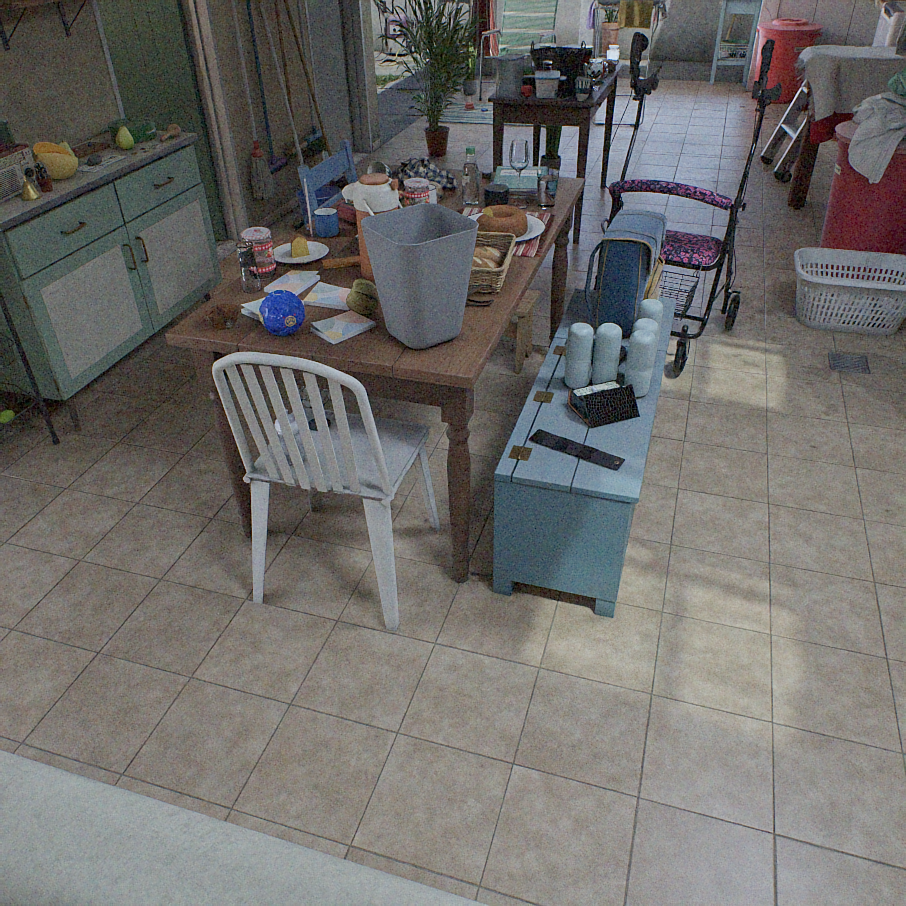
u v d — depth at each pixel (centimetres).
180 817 23.4
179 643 221.0
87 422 314.3
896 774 184.4
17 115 302.3
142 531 260.0
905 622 221.8
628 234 247.9
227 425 228.7
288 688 207.8
